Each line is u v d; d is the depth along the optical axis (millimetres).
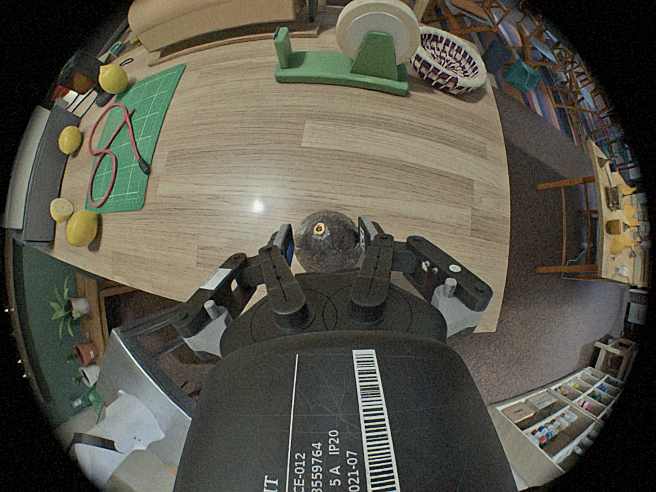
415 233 235
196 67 227
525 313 1168
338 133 232
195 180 233
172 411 325
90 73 135
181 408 331
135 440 238
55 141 172
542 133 1122
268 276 82
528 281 1161
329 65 209
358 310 62
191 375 1180
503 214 234
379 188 234
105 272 237
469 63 202
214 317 78
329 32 225
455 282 73
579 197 1138
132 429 249
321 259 137
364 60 182
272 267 89
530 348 1177
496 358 1177
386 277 74
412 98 230
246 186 233
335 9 223
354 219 235
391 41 145
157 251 236
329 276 88
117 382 325
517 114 1120
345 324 64
